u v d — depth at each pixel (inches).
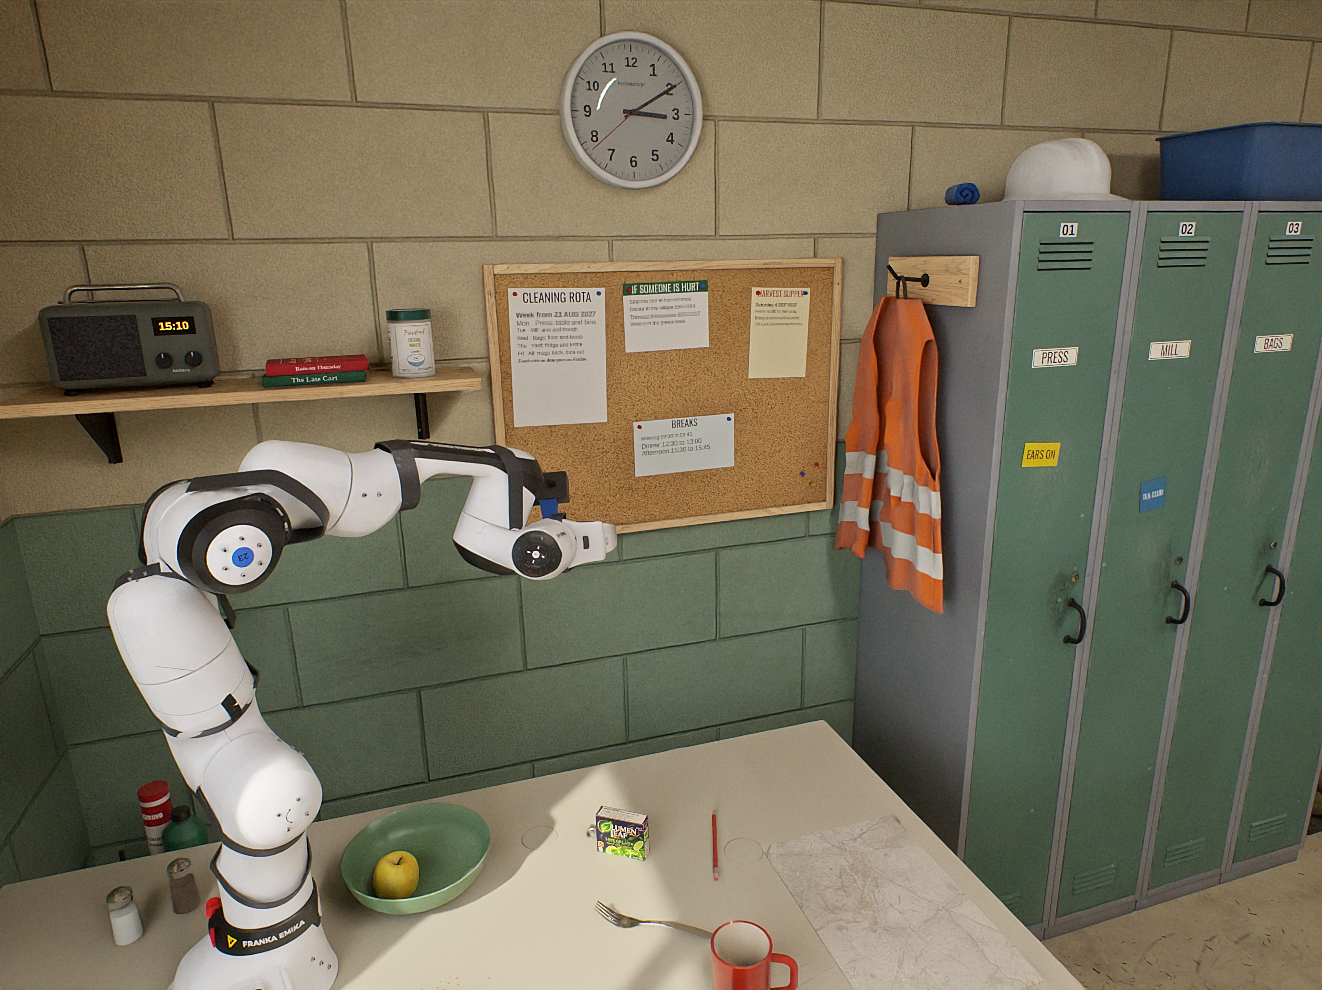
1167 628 78.63
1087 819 81.86
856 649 91.54
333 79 62.77
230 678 39.33
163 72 59.41
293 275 65.21
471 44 65.07
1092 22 81.44
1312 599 84.20
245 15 60.08
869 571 87.16
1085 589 74.07
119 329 57.86
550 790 62.59
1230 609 80.73
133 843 72.29
